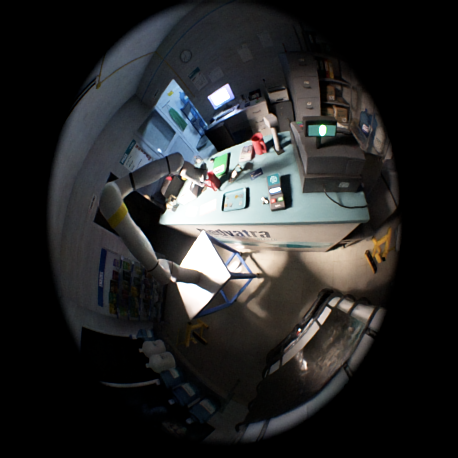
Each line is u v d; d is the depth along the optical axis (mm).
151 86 1278
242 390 635
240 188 635
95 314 601
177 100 2549
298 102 955
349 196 260
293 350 472
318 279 802
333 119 140
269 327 926
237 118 1948
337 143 204
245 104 1435
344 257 650
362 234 355
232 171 718
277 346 765
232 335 1105
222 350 1070
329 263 768
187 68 1112
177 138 2583
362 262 434
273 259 1195
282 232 621
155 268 411
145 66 740
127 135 1469
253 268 1299
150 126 1963
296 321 783
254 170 638
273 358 615
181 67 1070
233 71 1170
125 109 1204
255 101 1292
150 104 1707
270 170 572
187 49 728
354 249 568
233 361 929
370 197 352
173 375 626
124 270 1521
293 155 509
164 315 1907
